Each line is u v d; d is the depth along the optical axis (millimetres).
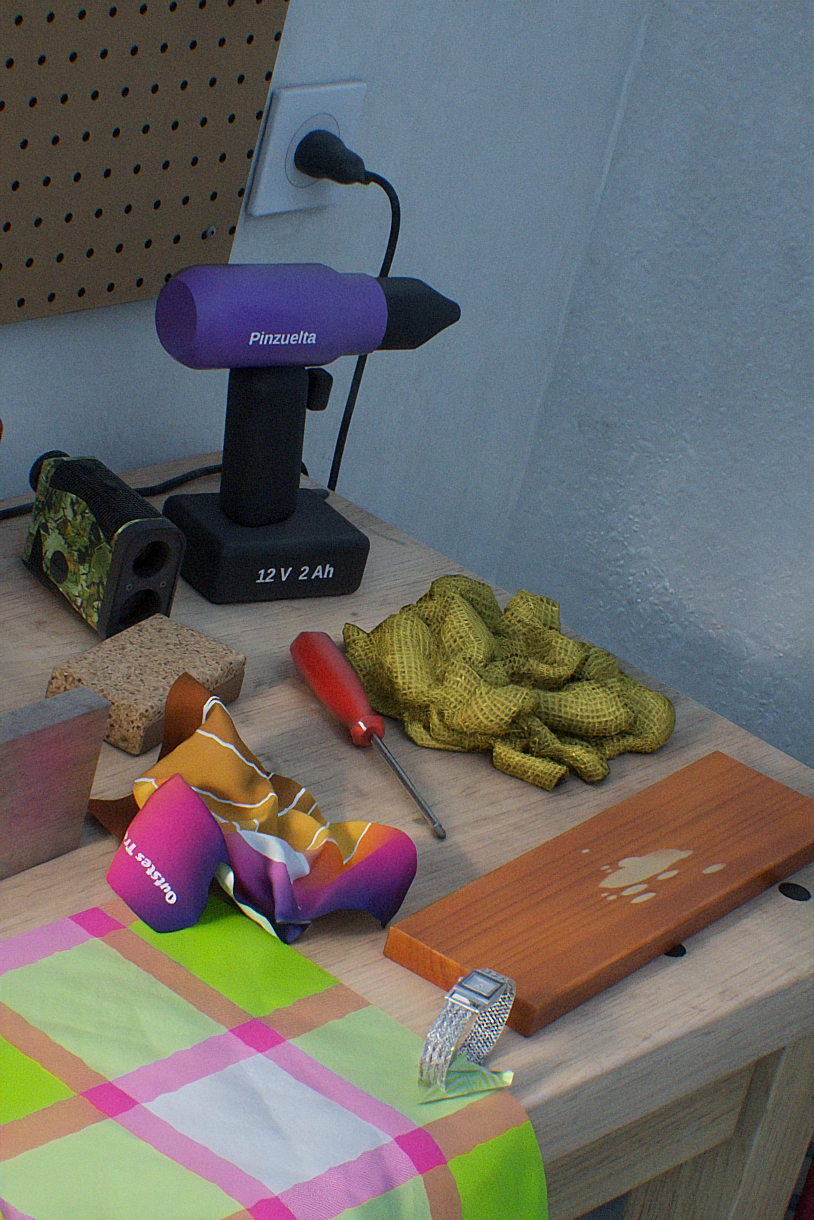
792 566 2551
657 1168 2023
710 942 1919
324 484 2500
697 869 1951
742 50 2498
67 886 1811
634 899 1902
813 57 2463
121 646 1998
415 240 2453
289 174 2294
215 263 2259
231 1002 1748
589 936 1856
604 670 2127
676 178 2553
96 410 2270
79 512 2060
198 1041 1710
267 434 2123
